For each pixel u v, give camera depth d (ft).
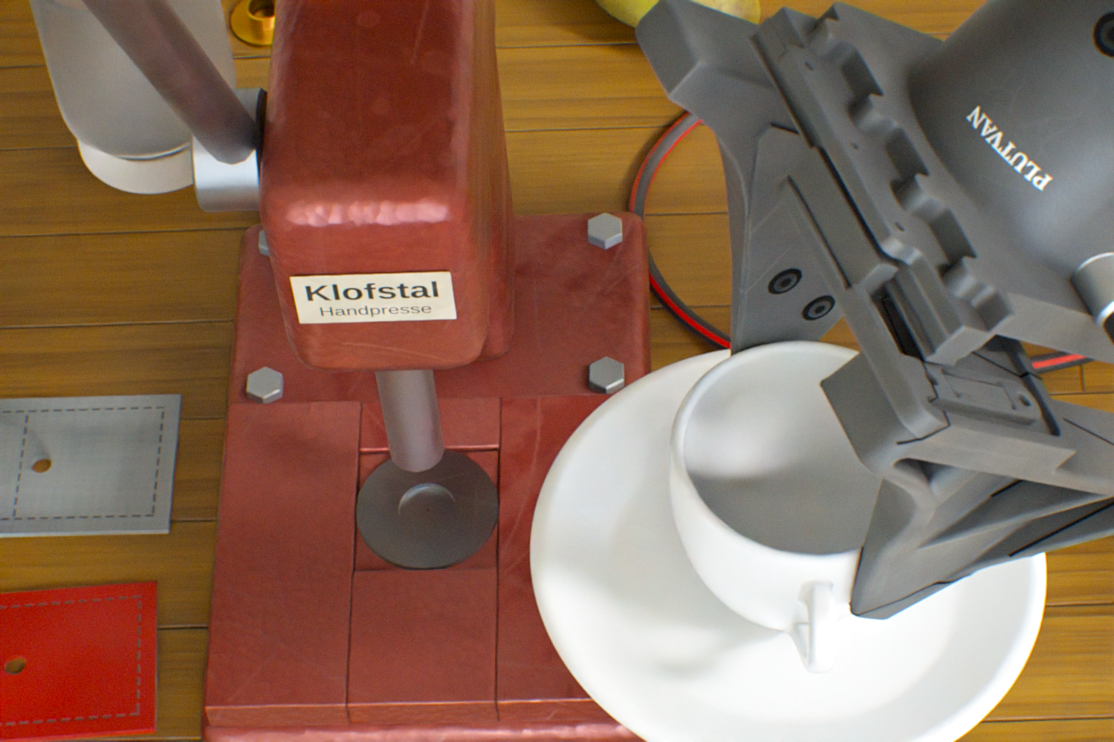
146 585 3.241
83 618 3.220
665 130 3.609
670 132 3.578
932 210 1.679
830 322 2.077
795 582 1.964
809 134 1.727
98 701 3.154
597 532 2.141
